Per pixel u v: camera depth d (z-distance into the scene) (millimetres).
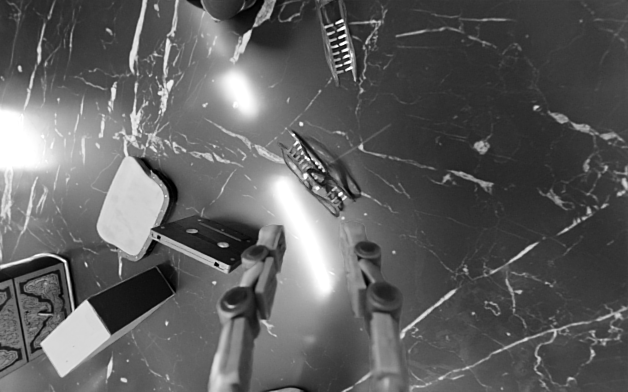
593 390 207
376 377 64
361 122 232
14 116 358
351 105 233
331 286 258
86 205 340
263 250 108
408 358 245
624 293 194
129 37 290
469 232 218
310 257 261
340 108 236
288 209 261
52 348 263
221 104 268
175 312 319
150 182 289
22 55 339
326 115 240
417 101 218
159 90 287
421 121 218
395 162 228
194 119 279
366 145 233
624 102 182
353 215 244
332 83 235
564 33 186
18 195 375
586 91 187
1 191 385
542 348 214
